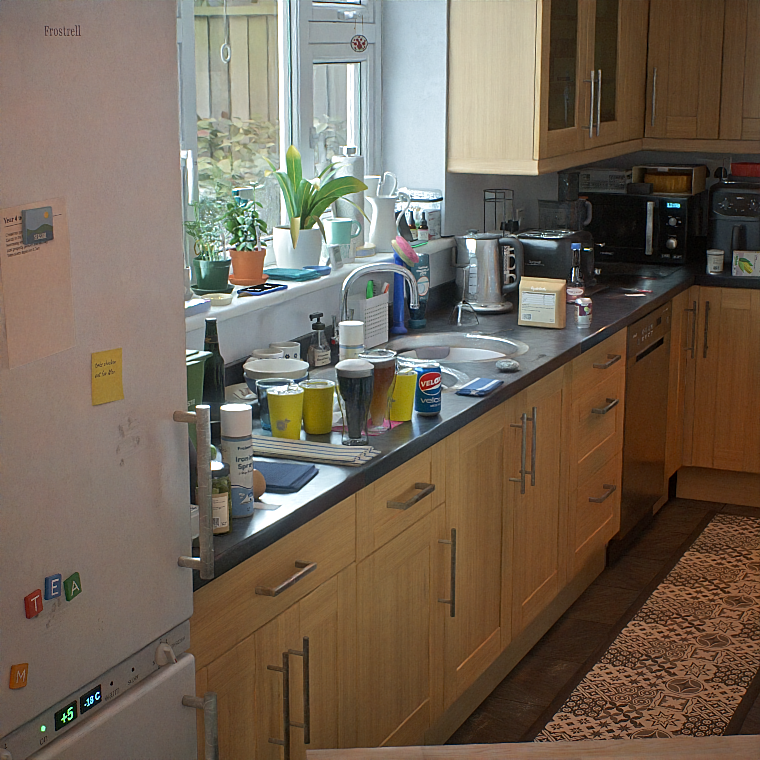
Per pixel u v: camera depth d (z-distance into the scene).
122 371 2.241
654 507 5.842
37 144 2.009
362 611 3.251
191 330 3.596
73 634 2.187
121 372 2.237
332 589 3.102
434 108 5.015
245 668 2.787
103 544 2.236
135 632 2.338
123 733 2.333
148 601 2.365
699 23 5.894
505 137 4.952
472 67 4.951
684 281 5.655
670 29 5.946
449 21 4.952
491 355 4.519
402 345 4.545
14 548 2.042
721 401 5.874
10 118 1.953
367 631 3.286
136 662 2.371
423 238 4.956
